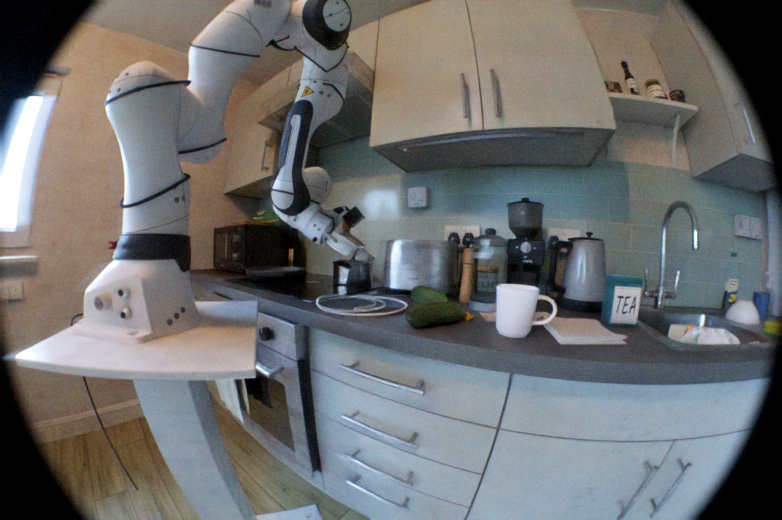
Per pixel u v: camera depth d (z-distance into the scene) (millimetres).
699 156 379
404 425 477
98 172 646
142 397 218
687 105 327
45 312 413
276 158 1095
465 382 410
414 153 839
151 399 226
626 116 554
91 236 665
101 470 360
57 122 339
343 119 981
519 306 383
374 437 520
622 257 650
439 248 770
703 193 425
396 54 725
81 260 619
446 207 990
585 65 424
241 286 806
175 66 853
